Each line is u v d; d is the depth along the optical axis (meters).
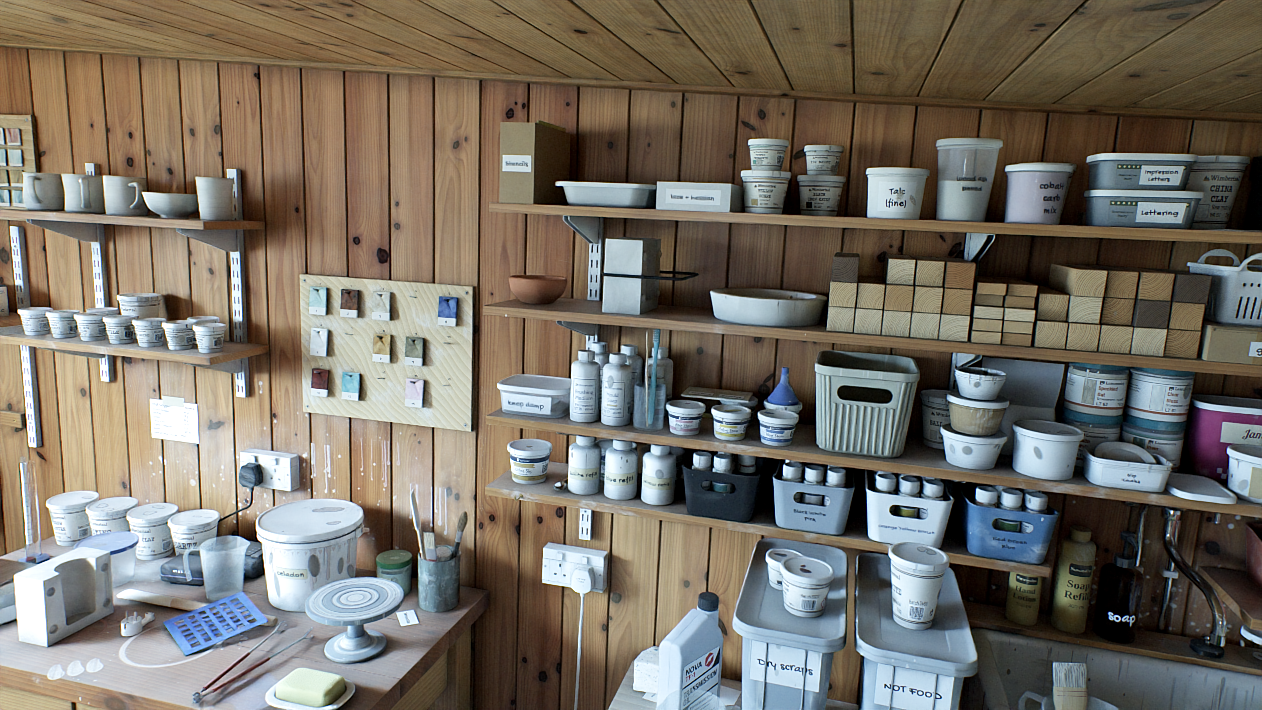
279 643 1.703
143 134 2.045
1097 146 1.486
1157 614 1.579
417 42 1.438
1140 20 0.875
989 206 1.548
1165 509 1.483
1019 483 1.391
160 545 2.066
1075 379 1.470
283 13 1.296
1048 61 1.112
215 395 2.108
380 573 1.901
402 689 1.604
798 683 1.326
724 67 1.385
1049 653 1.523
